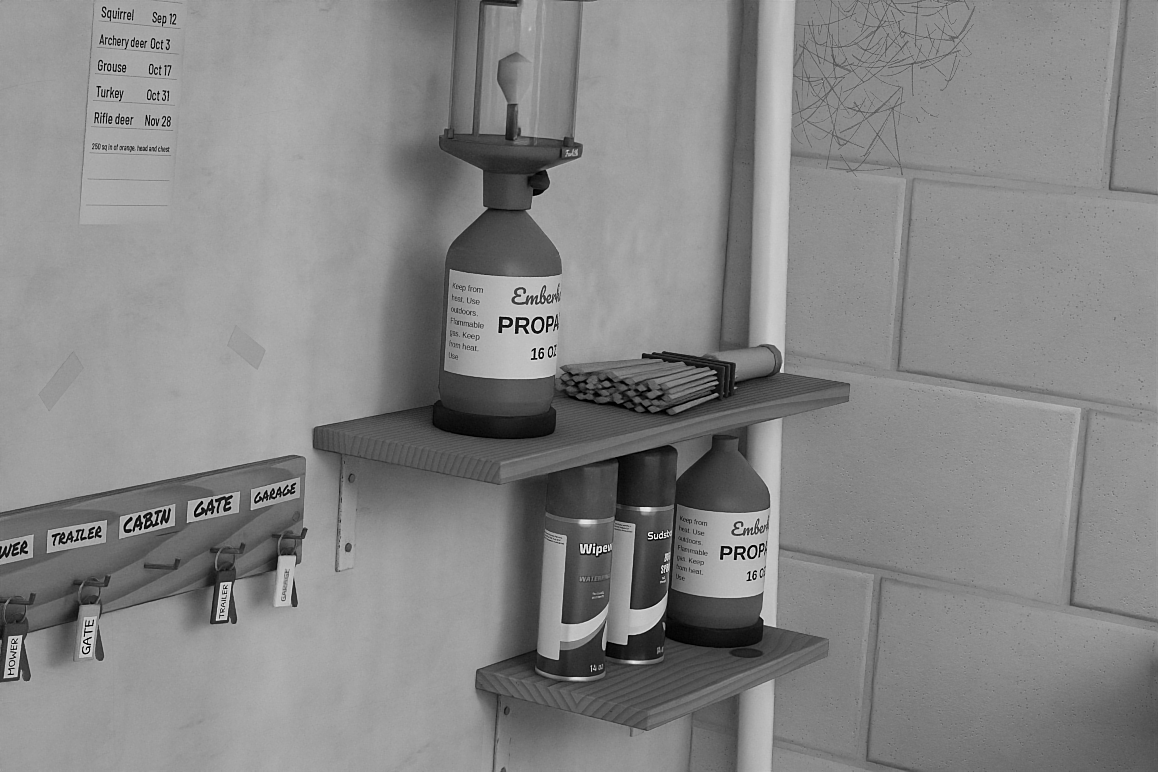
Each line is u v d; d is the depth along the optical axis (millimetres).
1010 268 2521
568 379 2349
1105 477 2490
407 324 2237
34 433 1870
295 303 2103
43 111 1832
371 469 2223
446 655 2361
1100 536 2499
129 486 1964
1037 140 2492
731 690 2432
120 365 1937
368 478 2221
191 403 2011
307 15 2064
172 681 2039
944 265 2559
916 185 2567
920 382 2590
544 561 2385
